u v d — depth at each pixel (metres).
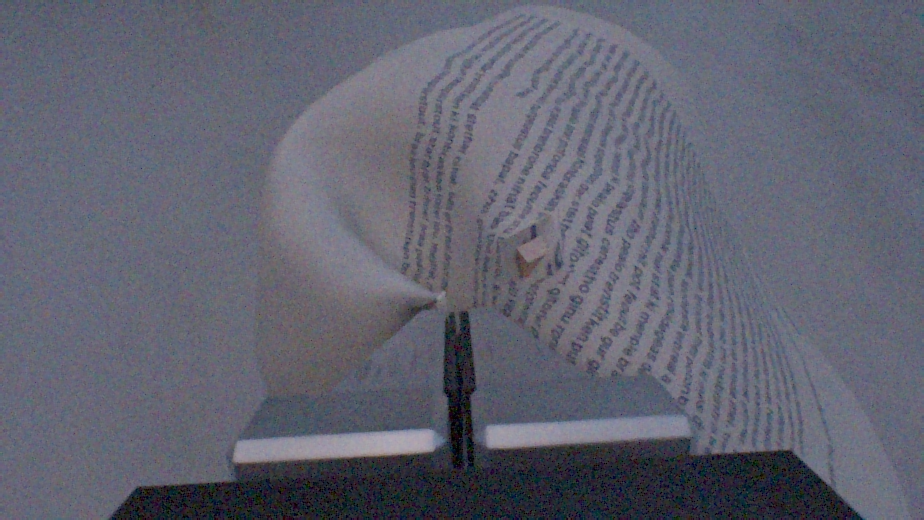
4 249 0.296
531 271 0.110
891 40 0.331
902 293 0.227
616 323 0.103
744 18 0.360
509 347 0.082
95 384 0.239
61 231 0.300
